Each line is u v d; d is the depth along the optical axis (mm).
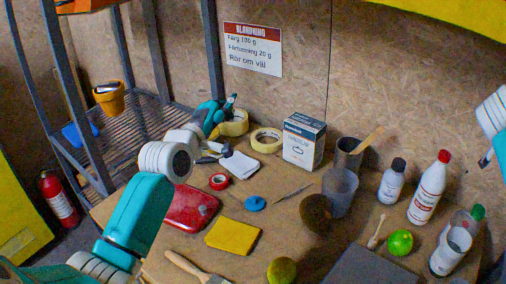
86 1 688
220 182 822
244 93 1008
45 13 499
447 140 613
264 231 681
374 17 595
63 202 1690
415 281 478
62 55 574
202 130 462
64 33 1704
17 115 1627
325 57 742
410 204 649
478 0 234
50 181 1601
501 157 221
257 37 843
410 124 670
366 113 746
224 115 486
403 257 571
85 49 1692
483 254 646
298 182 799
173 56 1150
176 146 395
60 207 1680
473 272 488
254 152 914
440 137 624
